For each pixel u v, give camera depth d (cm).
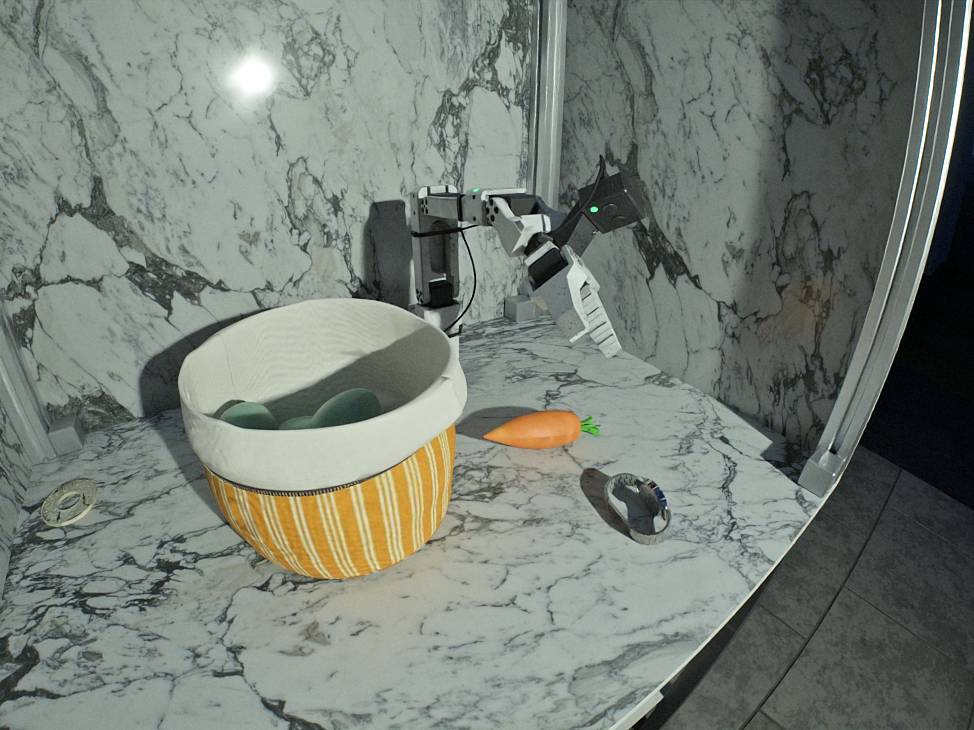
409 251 69.3
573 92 66.1
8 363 37.5
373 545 33.7
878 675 91.9
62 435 44.7
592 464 49.8
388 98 56.8
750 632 112.6
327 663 29.0
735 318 56.1
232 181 50.1
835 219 41.5
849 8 31.1
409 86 57.6
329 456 28.3
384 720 25.7
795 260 47.1
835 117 37.5
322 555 32.7
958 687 80.7
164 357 53.5
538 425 49.4
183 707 23.9
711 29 44.7
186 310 53.1
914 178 30.5
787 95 40.9
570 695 27.7
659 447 52.4
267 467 27.4
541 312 86.7
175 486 43.5
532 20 62.5
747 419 57.5
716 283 57.1
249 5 41.0
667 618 32.9
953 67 23.7
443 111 62.2
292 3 43.7
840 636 106.0
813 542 140.2
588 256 74.9
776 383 53.4
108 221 42.7
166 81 39.9
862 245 39.8
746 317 54.7
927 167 29.7
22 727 18.5
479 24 58.4
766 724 87.5
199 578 34.0
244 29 42.2
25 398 40.1
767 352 53.4
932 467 170.8
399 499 33.3
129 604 30.2
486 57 61.6
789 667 101.1
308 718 25.1
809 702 90.2
